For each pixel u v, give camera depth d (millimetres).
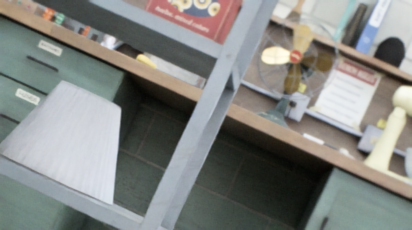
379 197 3759
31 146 2313
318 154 3760
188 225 4566
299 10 4320
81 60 3894
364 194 3765
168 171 2154
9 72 3924
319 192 3953
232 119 3846
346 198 3770
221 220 4550
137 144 4601
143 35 2318
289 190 4520
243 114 3794
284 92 4122
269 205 4528
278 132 3778
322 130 4296
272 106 4322
